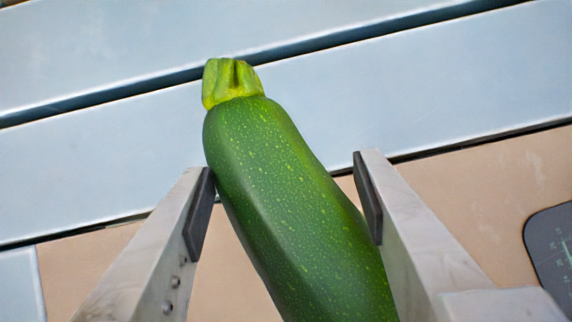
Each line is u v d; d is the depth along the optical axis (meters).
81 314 0.063
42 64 0.234
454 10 0.226
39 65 0.234
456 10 0.227
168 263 0.080
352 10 0.222
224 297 0.212
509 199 0.205
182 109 0.224
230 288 0.213
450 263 0.065
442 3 0.218
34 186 0.227
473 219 0.206
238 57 0.226
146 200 0.221
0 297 0.223
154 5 0.231
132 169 0.224
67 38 0.234
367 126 0.215
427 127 0.213
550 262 0.199
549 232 0.200
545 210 0.201
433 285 0.060
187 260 0.093
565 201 0.203
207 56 0.226
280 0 0.225
